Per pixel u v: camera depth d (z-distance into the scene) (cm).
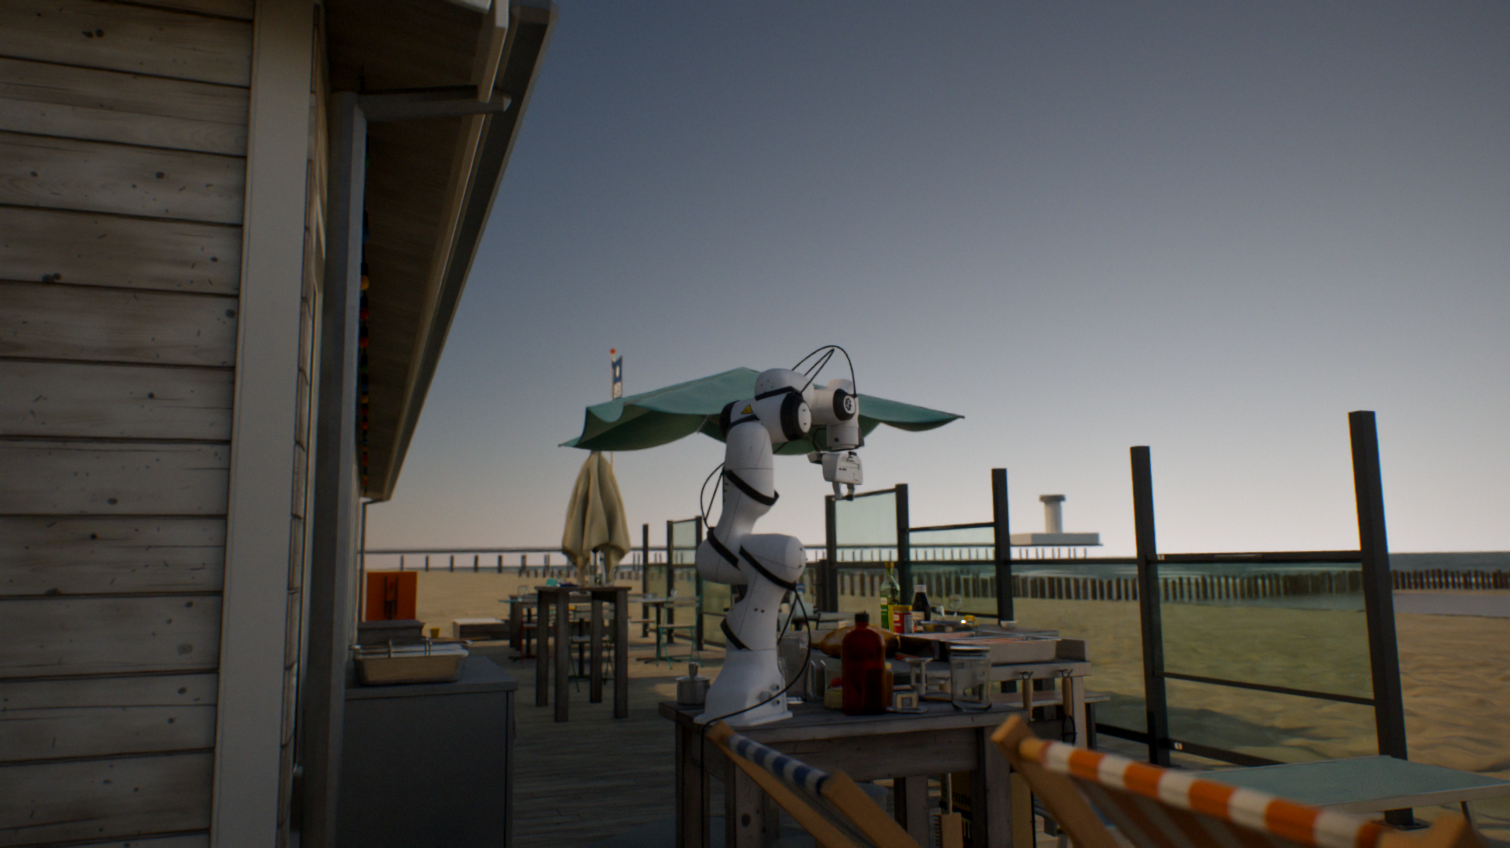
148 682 191.7
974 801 231.7
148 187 202.5
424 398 656.8
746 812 208.9
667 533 1585.9
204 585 196.8
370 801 241.5
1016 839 293.4
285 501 201.6
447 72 247.2
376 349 578.6
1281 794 381.6
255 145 208.2
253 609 197.3
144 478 195.8
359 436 973.9
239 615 196.4
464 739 250.3
